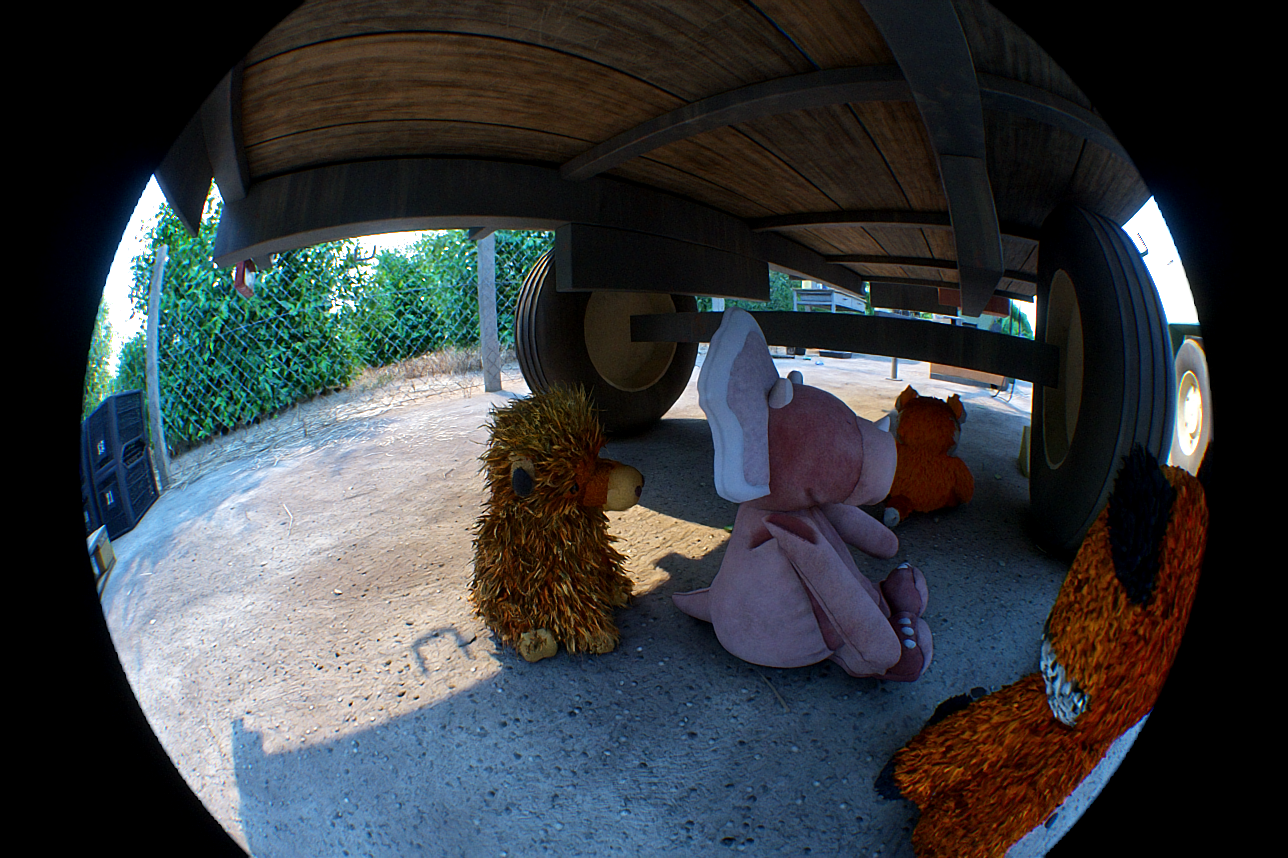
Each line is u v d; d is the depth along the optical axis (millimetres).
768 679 353
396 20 105
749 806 212
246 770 99
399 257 7916
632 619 464
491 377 2400
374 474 995
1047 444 509
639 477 405
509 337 5097
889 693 296
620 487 383
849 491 295
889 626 257
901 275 1761
